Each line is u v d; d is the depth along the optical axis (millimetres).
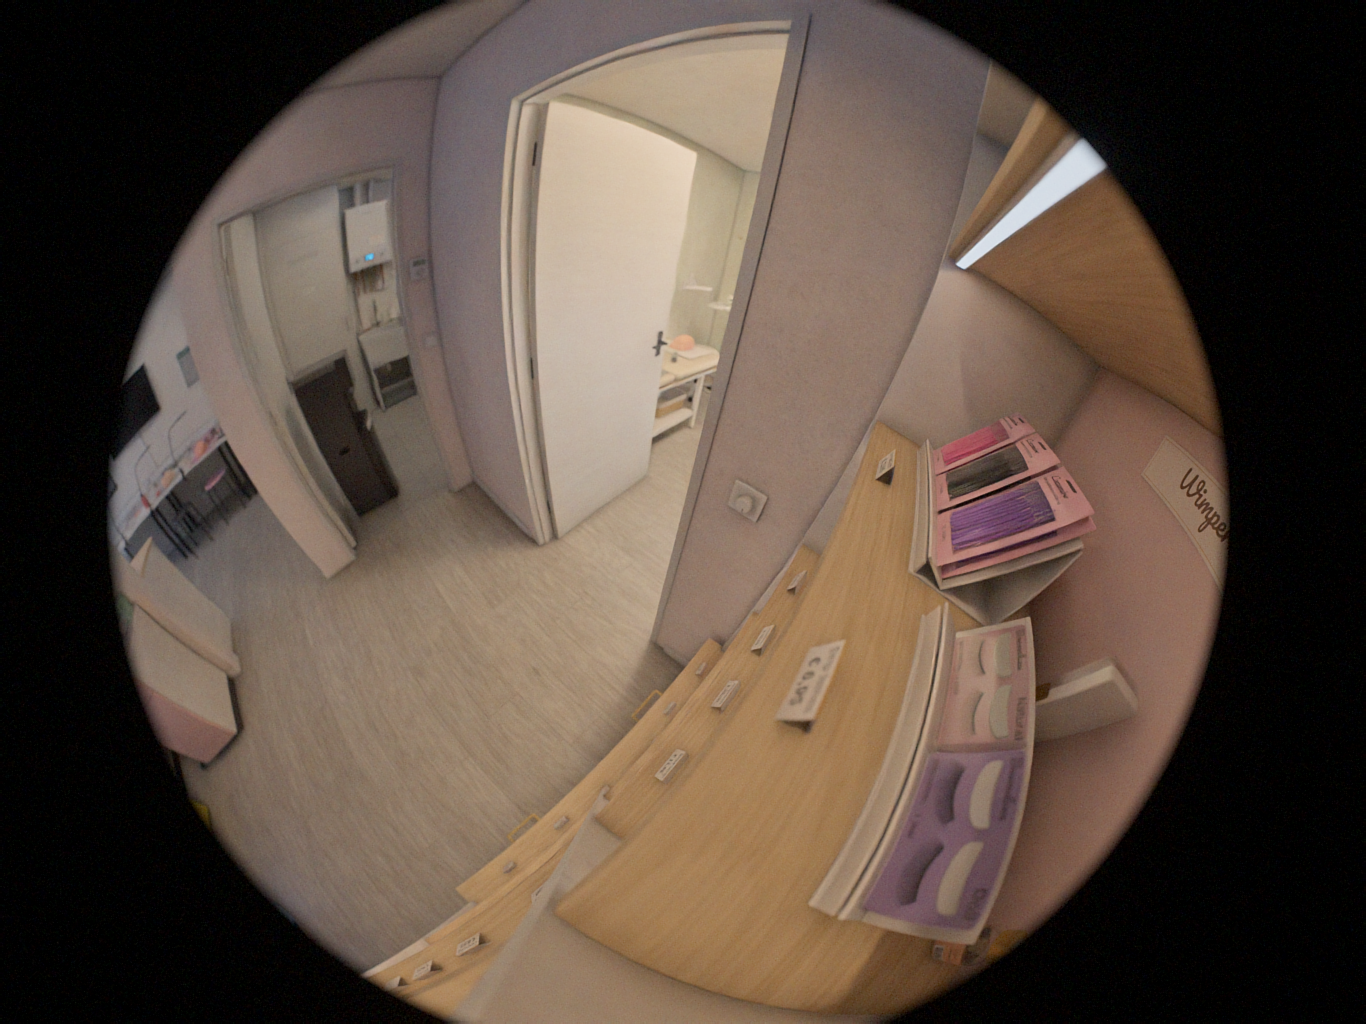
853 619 183
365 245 1540
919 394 358
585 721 1225
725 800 107
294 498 993
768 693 147
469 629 1410
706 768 118
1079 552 105
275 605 1064
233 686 564
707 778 115
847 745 127
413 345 1249
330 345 1806
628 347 1478
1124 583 80
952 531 211
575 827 429
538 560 1771
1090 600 116
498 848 730
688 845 91
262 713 614
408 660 1206
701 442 719
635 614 1640
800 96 188
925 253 267
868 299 364
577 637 1502
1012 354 235
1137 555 71
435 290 1156
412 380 2783
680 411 2757
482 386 1294
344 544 1383
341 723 850
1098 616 100
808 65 132
